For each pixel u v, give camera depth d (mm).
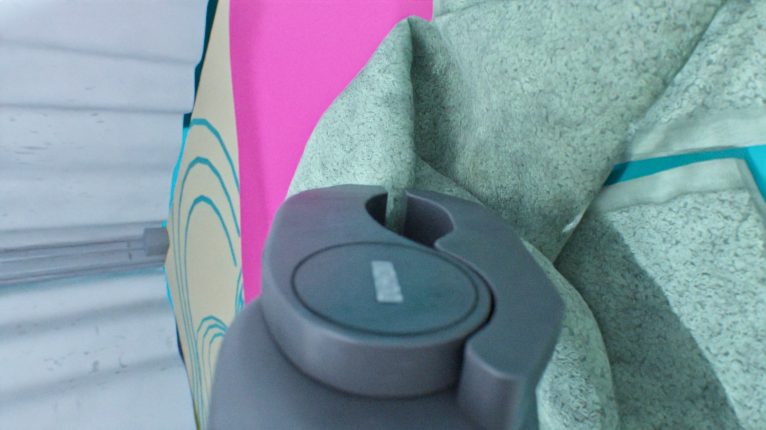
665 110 173
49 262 797
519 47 185
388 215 199
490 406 78
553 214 193
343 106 239
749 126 153
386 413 81
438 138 256
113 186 777
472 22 214
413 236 169
